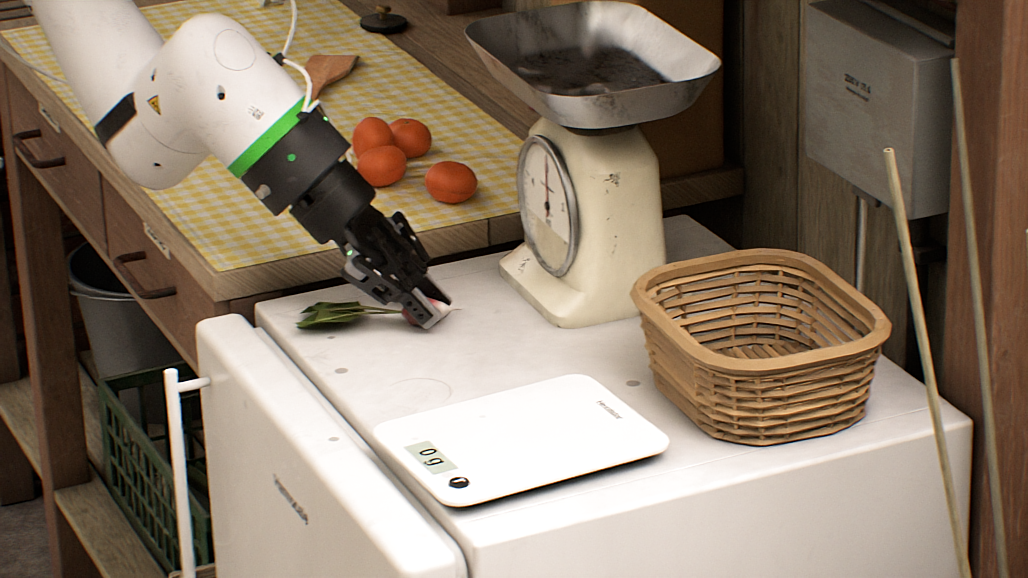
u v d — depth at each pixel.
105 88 2.622
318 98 3.113
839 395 2.347
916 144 2.377
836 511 2.356
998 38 2.242
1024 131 2.279
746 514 2.315
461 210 2.789
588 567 2.264
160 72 2.543
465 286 2.685
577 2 2.700
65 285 3.594
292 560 2.480
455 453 2.316
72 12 2.631
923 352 2.164
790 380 2.318
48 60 3.272
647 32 2.658
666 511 2.278
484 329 2.590
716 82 2.836
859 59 2.431
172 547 3.434
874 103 2.422
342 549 2.328
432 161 2.917
